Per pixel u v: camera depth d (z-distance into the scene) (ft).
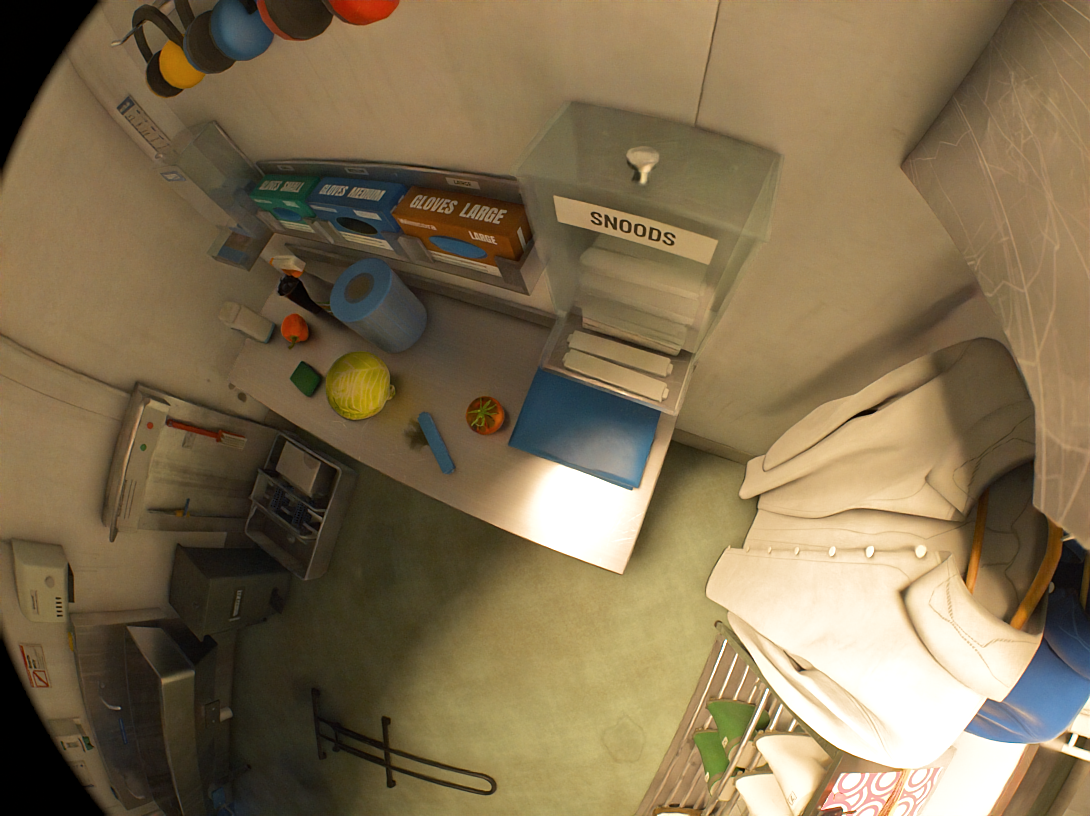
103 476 1.992
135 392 2.357
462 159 1.458
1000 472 0.762
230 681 4.039
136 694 1.689
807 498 2.289
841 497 1.847
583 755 4.279
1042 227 0.329
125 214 1.655
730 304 1.904
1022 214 0.371
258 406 4.574
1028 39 0.248
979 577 0.797
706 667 4.674
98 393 1.866
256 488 4.457
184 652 2.504
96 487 1.875
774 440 3.850
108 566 1.940
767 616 1.744
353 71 1.006
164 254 2.371
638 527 2.567
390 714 4.311
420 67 0.987
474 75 1.006
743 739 2.810
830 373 2.151
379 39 0.859
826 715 1.005
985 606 0.727
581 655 4.735
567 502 2.607
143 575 2.540
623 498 2.620
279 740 3.866
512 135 1.262
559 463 2.679
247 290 3.803
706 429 4.385
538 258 1.846
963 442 0.912
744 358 2.409
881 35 0.523
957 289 1.127
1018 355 0.372
